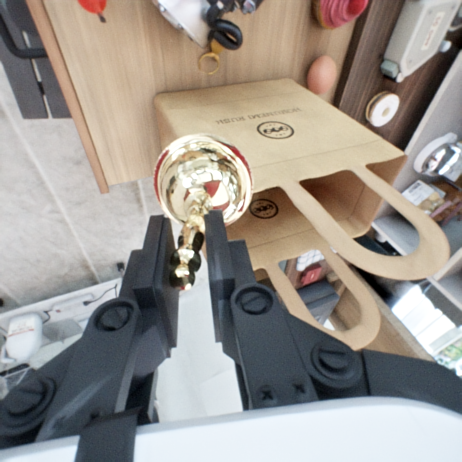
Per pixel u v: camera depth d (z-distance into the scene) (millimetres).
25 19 346
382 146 316
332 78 447
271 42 416
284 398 51
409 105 586
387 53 469
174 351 1868
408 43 435
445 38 504
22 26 349
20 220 1239
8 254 1331
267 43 415
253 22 388
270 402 50
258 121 351
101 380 55
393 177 333
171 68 388
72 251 1463
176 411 1607
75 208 1304
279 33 412
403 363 64
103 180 459
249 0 237
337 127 347
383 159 299
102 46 342
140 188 1365
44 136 1049
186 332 2020
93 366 58
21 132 1010
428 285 916
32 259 1404
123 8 326
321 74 441
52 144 1079
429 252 210
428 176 721
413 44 437
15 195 1156
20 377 1313
